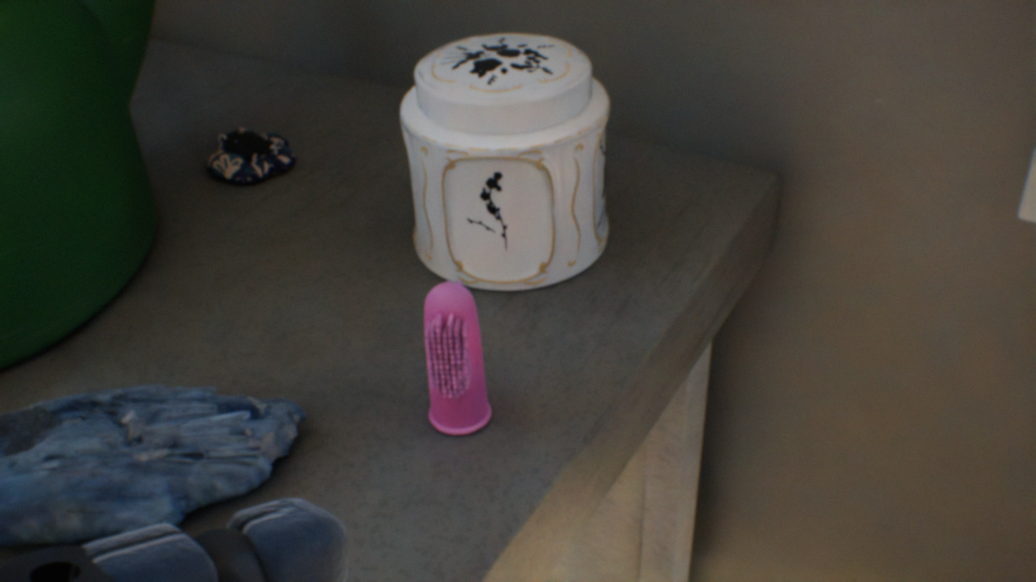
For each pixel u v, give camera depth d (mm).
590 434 319
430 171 364
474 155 350
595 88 381
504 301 377
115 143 379
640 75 481
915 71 411
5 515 275
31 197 338
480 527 289
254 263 406
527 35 390
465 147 349
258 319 375
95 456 280
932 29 398
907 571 555
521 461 310
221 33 617
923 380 486
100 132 367
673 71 471
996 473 491
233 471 290
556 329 362
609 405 329
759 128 463
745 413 557
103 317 381
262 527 150
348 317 373
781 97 449
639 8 463
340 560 155
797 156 460
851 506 552
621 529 603
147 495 280
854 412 518
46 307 355
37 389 347
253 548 148
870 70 421
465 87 352
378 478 306
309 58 589
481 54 370
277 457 309
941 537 530
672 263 392
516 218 364
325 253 409
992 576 525
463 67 363
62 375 353
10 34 328
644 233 411
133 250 395
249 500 301
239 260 408
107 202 375
